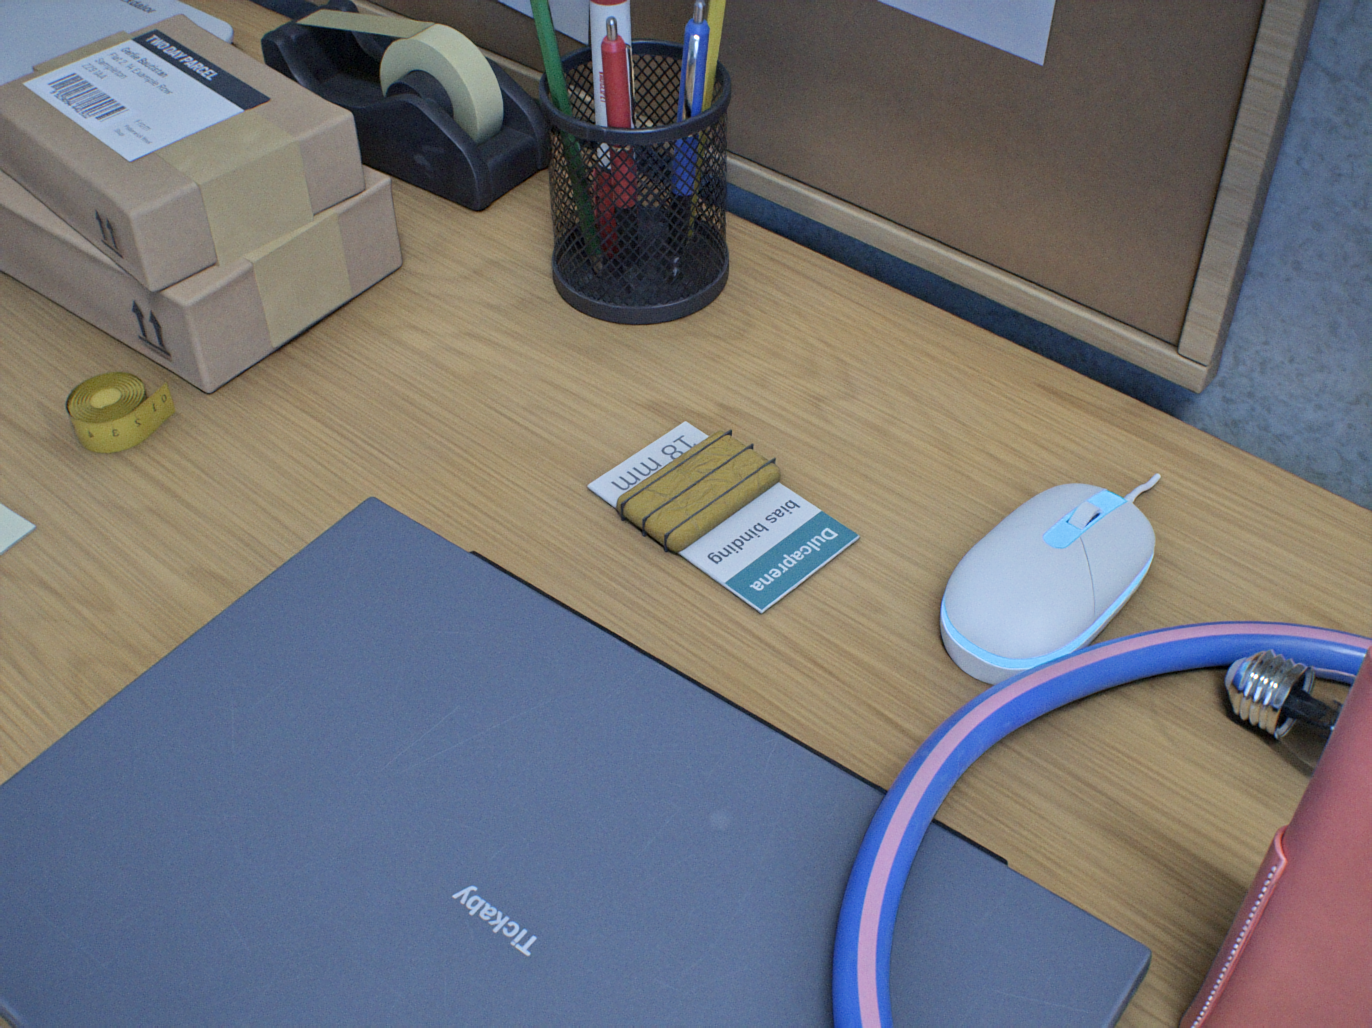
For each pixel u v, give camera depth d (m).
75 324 0.683
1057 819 0.486
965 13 0.605
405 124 0.736
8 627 0.550
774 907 0.441
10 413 0.638
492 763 0.479
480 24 0.811
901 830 0.440
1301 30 0.514
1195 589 0.559
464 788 0.472
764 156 0.726
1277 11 0.514
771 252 0.717
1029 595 0.517
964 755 0.467
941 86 0.634
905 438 0.621
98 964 0.427
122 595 0.561
